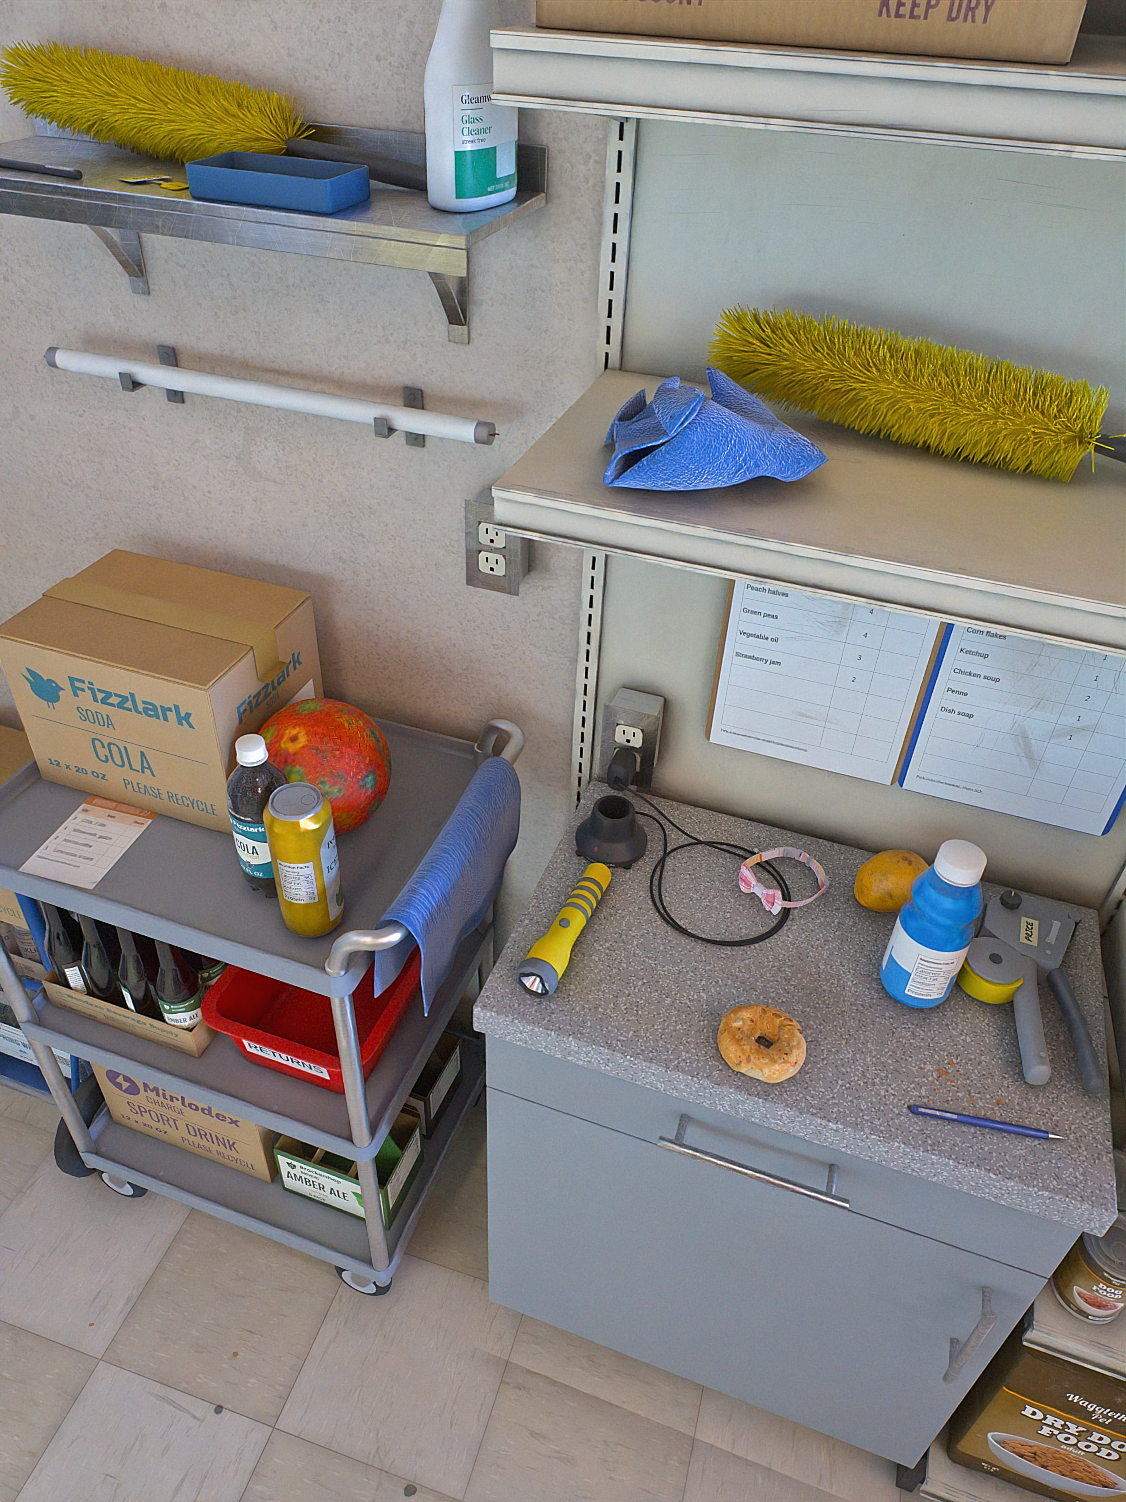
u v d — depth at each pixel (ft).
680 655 4.070
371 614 4.742
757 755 4.224
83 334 4.386
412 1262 5.834
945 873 3.310
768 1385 4.703
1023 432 2.852
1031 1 1.874
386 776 4.314
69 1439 5.113
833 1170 3.553
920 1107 3.319
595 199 3.382
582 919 3.810
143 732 4.242
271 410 4.285
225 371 4.251
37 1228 5.914
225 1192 5.601
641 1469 5.093
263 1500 4.944
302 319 3.995
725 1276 4.268
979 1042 3.552
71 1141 5.792
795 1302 4.198
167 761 4.299
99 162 3.557
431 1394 5.319
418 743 4.978
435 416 3.791
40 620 4.278
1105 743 3.597
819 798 4.243
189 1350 5.443
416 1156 5.612
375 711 5.097
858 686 3.799
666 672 4.139
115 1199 6.060
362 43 3.349
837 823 4.286
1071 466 2.801
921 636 3.601
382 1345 5.493
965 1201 3.446
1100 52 2.164
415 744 4.977
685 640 4.021
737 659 3.909
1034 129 1.920
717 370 2.915
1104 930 4.228
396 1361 5.435
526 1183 4.385
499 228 3.134
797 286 3.150
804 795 4.260
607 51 2.066
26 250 4.240
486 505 4.005
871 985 3.727
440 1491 4.995
